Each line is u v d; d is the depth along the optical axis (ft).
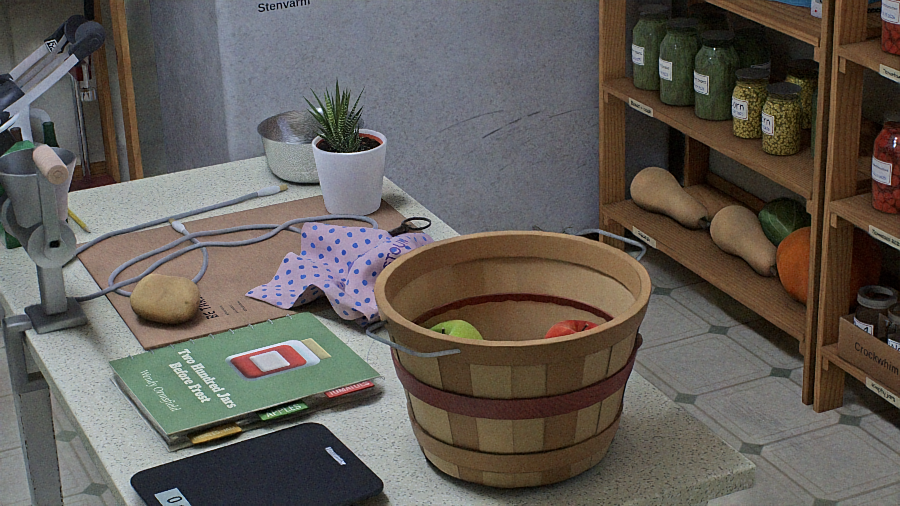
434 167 12.930
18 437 11.327
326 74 12.288
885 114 10.340
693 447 6.049
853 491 10.374
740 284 11.947
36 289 7.462
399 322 5.620
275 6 11.945
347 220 8.005
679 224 12.951
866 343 10.641
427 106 12.726
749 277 12.047
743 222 12.219
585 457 5.804
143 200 8.372
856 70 10.321
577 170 13.491
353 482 5.799
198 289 7.069
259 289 7.297
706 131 11.888
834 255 10.839
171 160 13.760
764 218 12.340
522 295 6.297
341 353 6.638
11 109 7.334
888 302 10.594
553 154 13.344
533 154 13.266
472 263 6.264
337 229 7.455
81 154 13.943
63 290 7.100
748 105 11.600
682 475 5.881
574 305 6.237
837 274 10.905
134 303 7.037
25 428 8.549
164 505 5.704
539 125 13.199
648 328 12.472
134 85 14.253
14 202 6.850
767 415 11.253
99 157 14.339
